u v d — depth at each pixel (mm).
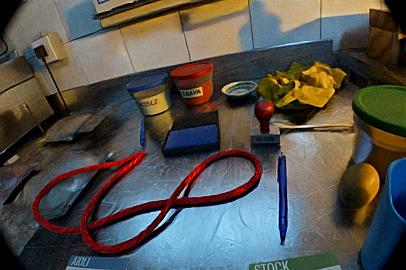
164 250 215
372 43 438
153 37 602
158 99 520
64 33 615
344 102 393
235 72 616
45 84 734
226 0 524
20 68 607
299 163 282
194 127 413
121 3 480
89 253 226
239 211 238
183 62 628
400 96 215
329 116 363
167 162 352
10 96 568
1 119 532
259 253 191
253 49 577
